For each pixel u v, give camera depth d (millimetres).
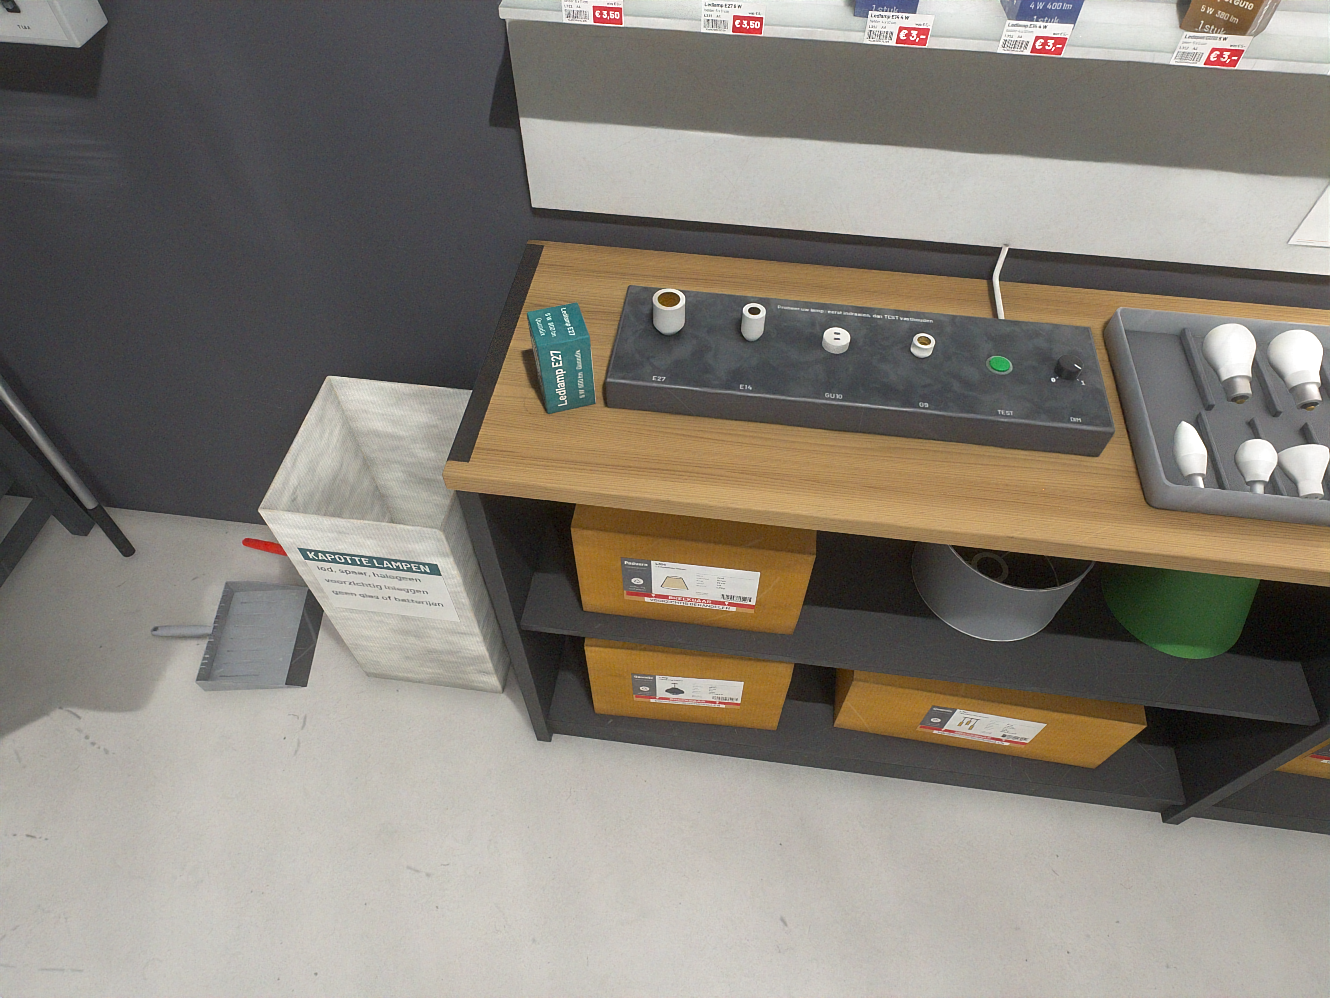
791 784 1694
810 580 1397
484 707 1786
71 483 1790
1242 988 1487
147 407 1737
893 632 1341
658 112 1066
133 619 1904
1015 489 985
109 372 1661
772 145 1081
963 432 1008
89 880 1579
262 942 1520
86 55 1125
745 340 1059
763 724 1636
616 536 1169
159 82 1143
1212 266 1158
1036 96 990
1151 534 949
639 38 996
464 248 1301
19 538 1846
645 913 1552
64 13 1013
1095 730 1483
